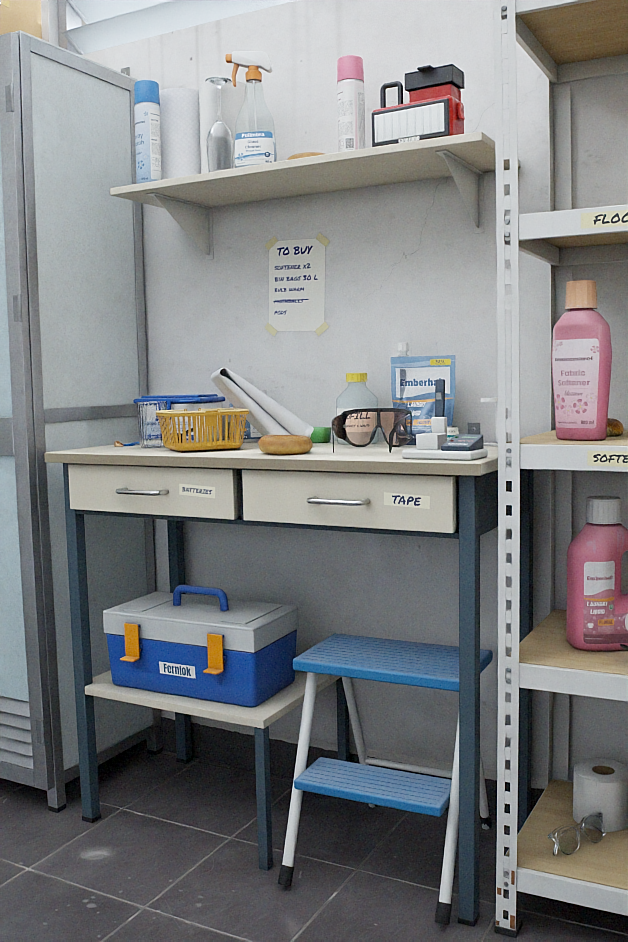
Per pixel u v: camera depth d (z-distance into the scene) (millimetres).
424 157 1738
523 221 1443
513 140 1436
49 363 2020
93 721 2015
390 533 1607
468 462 1493
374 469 1571
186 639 1884
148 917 1648
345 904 1680
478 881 1610
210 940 1576
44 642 2024
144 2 2357
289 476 1668
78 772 2126
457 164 1763
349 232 2035
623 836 1647
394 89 1952
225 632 1840
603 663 1501
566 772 1897
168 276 2280
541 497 1886
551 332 1798
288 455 1708
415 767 1948
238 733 2298
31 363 1970
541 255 1667
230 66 2139
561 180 1790
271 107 2098
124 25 2321
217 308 2219
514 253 1453
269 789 1802
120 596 2256
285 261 2117
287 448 1699
